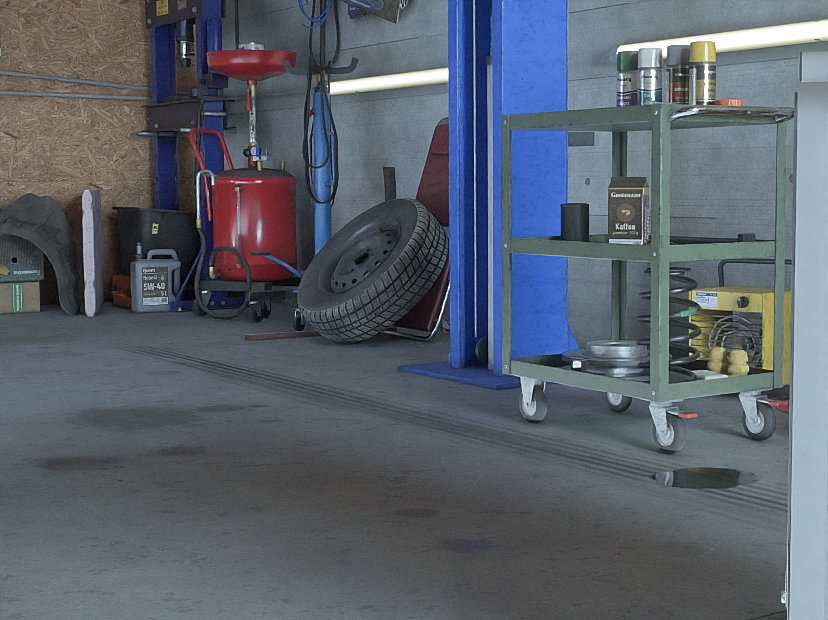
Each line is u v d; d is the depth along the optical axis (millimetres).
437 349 5369
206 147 7064
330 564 2376
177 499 2872
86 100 7518
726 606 2125
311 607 2138
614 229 3583
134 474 3122
